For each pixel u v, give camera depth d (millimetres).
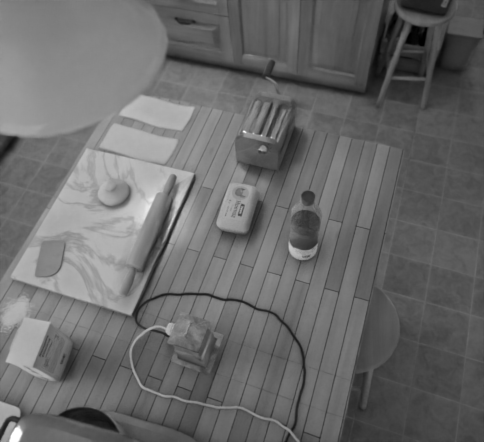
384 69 3007
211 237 1467
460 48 2809
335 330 1294
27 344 1166
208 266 1418
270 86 3007
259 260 1416
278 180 1554
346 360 1252
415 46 2814
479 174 2566
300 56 2776
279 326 1311
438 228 2422
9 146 2918
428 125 2758
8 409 1234
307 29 2606
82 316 1369
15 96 542
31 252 1464
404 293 2264
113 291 1379
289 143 1627
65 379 1282
